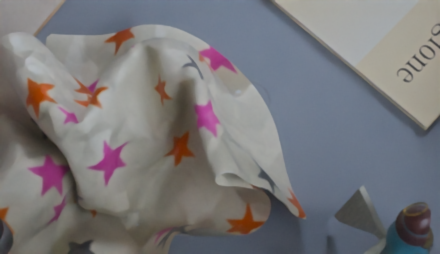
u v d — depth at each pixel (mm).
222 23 901
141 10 904
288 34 899
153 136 815
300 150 867
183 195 833
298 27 901
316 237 844
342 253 840
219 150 765
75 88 839
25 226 784
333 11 899
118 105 799
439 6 902
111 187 812
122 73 814
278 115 876
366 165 863
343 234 845
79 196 819
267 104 879
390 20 897
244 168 782
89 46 887
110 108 794
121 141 803
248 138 851
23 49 827
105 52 880
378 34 893
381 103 880
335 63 891
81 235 830
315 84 885
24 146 814
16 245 787
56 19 900
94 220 842
